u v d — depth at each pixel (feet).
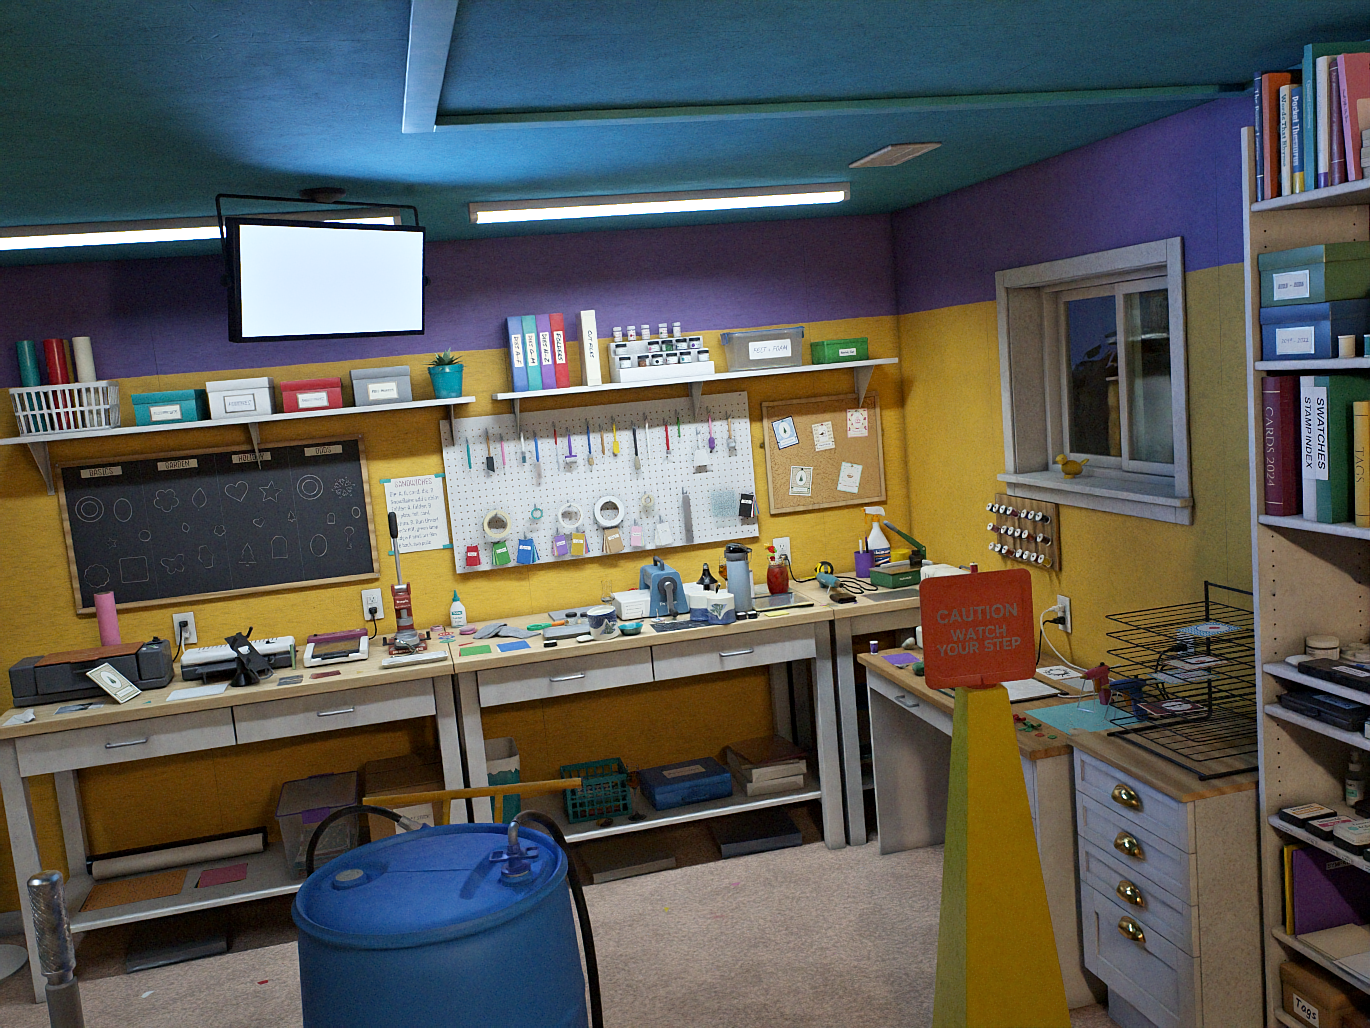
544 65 6.814
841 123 9.369
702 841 15.283
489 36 6.145
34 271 13.737
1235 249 9.824
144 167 8.720
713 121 8.838
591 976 7.844
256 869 13.958
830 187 12.664
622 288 15.360
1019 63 7.847
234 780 14.845
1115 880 9.956
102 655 13.056
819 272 15.967
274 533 14.621
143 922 14.389
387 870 7.604
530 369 14.491
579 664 13.602
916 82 8.135
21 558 14.013
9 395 13.807
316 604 14.859
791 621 14.121
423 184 10.486
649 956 12.443
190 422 13.555
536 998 7.073
